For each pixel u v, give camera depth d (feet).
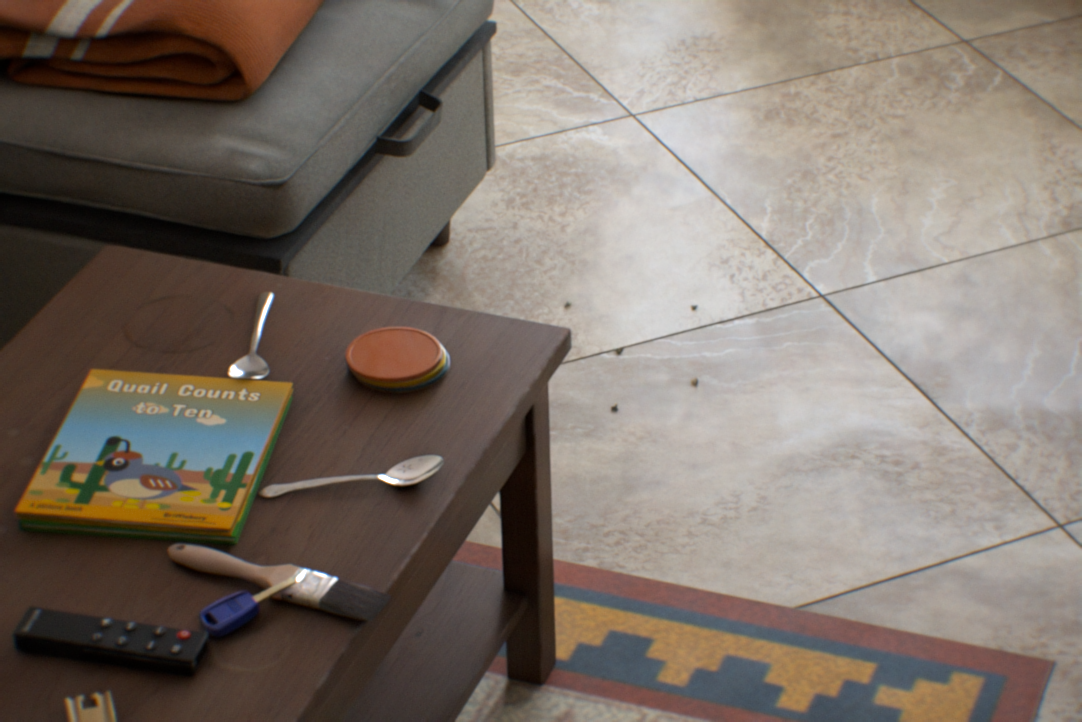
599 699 10.047
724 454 11.402
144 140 10.842
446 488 8.664
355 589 8.155
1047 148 13.614
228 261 10.780
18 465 8.827
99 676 7.897
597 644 10.323
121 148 10.811
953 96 14.115
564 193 13.326
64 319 9.593
